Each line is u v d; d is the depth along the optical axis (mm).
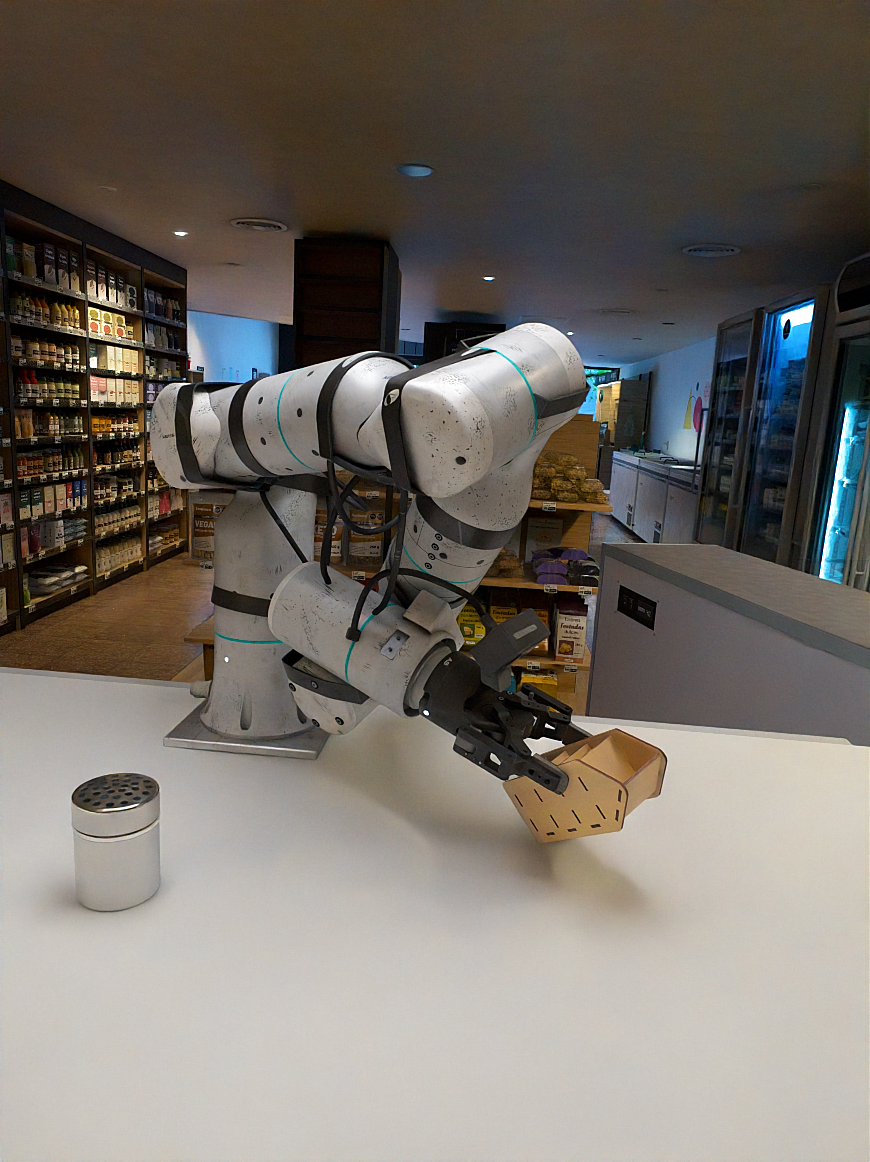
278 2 1996
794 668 1419
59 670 3720
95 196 4101
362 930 661
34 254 4256
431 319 8763
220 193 3893
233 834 795
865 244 4166
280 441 774
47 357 4427
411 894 713
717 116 2564
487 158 3120
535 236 4424
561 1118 494
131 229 4877
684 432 9776
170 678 3700
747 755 1060
